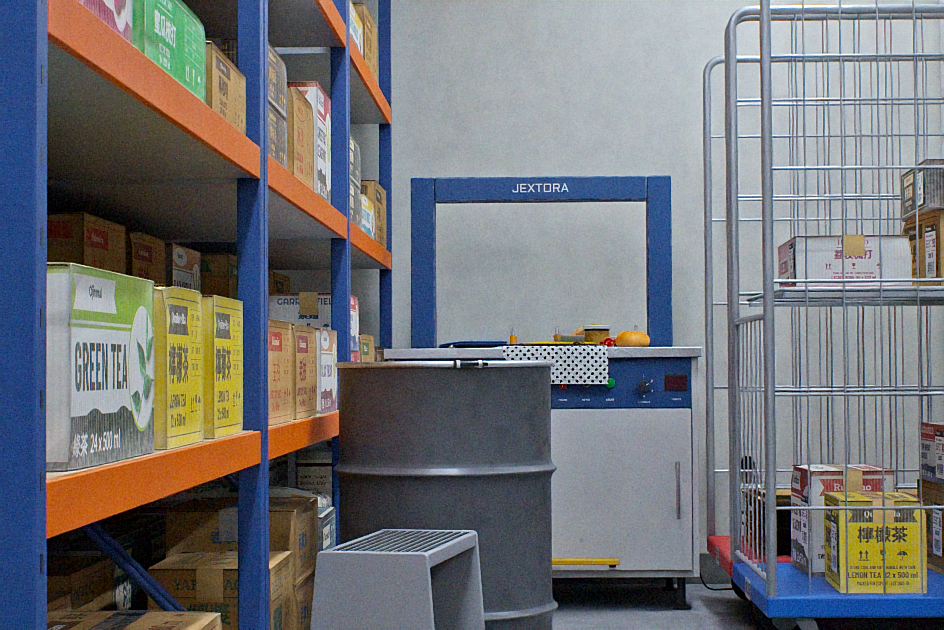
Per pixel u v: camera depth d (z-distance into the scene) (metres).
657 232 5.468
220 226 4.013
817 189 5.487
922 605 4.008
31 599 1.617
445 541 3.291
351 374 3.694
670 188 5.472
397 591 3.091
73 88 2.023
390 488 3.608
